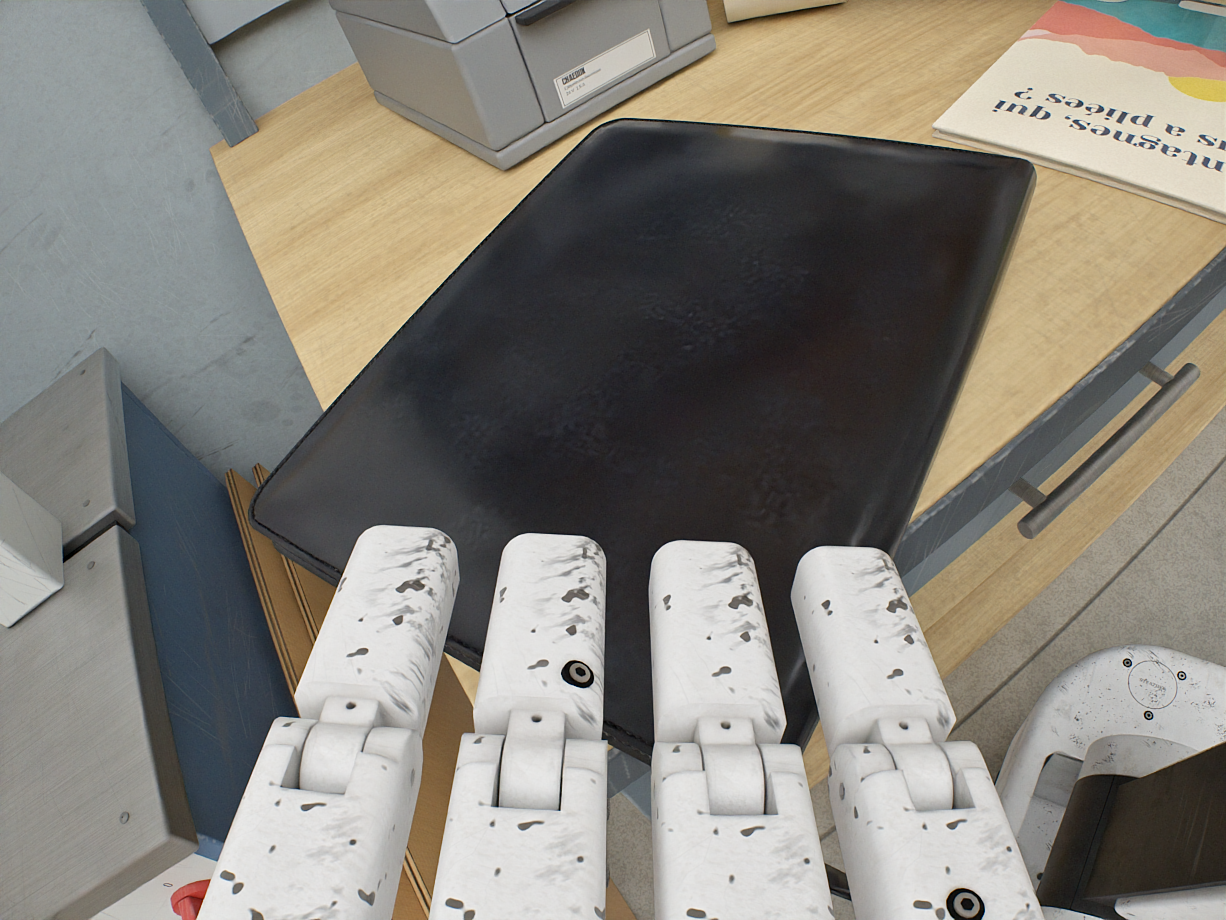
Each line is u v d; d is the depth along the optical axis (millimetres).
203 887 452
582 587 93
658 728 81
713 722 80
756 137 411
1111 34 439
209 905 56
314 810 64
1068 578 1130
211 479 905
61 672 482
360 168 595
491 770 70
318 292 490
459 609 272
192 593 653
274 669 728
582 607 90
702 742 77
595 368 326
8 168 651
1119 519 1161
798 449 274
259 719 623
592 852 64
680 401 302
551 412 317
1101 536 1154
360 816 65
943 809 72
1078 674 696
